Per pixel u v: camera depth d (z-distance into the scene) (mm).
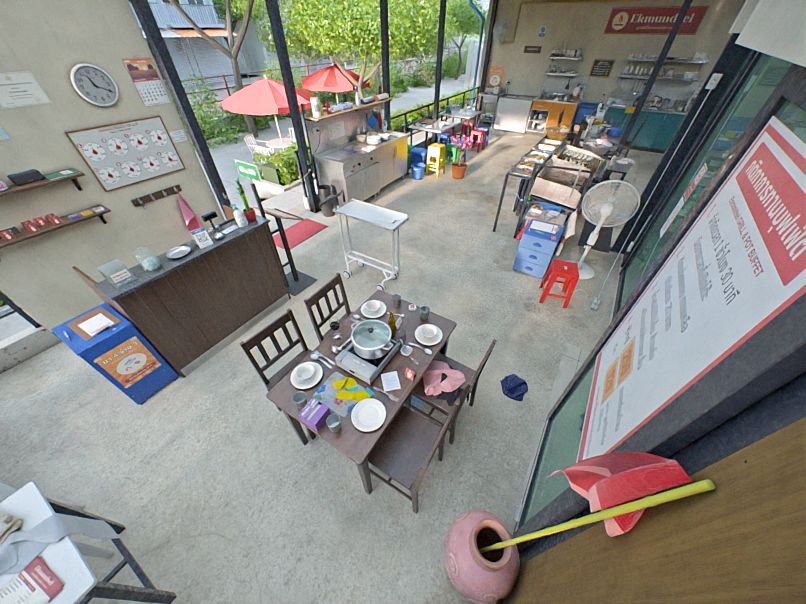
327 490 2145
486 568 1444
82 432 2444
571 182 4191
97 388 2732
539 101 8268
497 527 1501
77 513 1698
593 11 7243
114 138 2890
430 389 2222
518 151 7742
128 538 1949
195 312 2677
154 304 2372
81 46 2541
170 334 2563
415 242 4550
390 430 2007
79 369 2879
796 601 395
